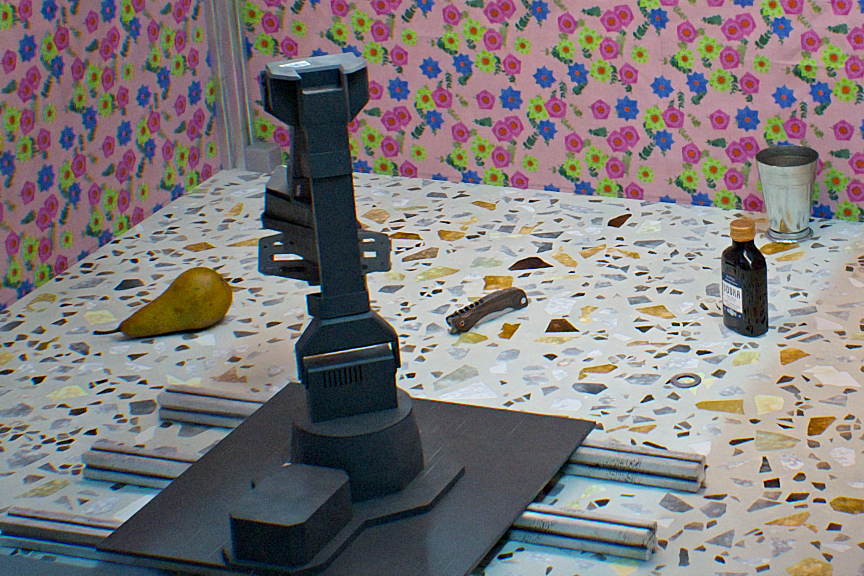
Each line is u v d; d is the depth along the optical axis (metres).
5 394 2.712
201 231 3.176
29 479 2.509
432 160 3.324
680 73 3.139
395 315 2.879
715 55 3.111
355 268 2.316
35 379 2.747
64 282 3.024
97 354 2.806
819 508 2.375
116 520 2.413
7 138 2.924
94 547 2.338
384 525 2.303
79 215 3.082
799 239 3.051
